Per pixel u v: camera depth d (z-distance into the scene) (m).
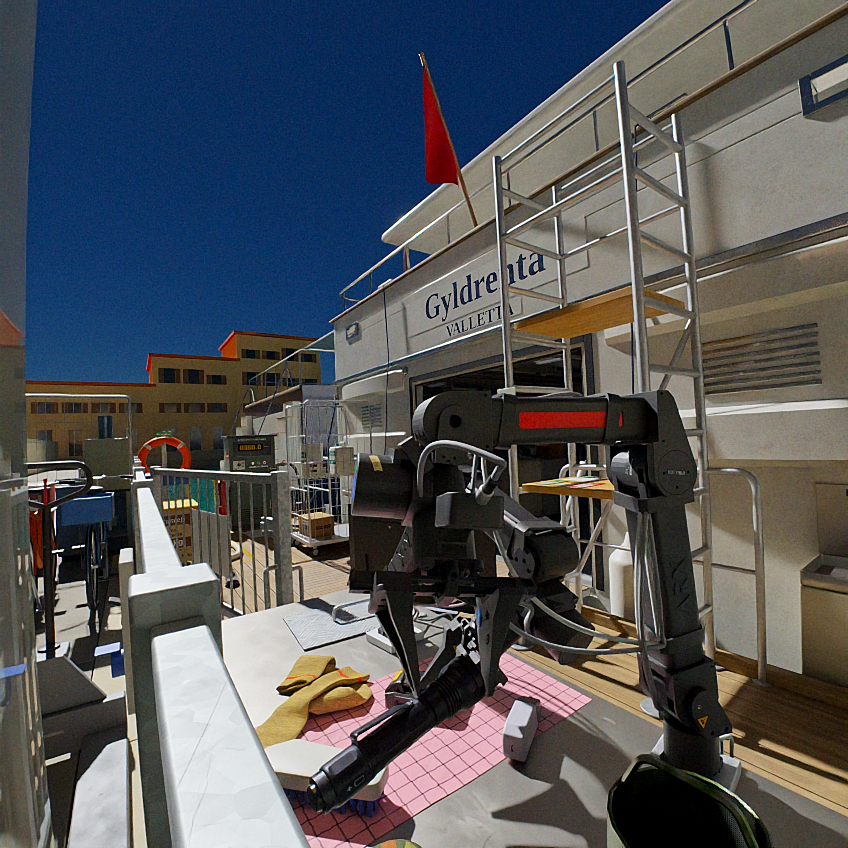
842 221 2.016
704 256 2.586
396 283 5.580
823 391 2.130
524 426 0.434
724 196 2.479
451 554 0.367
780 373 2.282
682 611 0.468
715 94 2.485
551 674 0.748
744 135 2.375
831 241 2.051
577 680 2.063
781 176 2.243
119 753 1.531
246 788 0.123
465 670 0.331
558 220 2.811
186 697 0.171
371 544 3.232
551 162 5.433
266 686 0.746
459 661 0.339
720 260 2.480
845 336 2.050
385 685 0.736
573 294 3.379
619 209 3.034
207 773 0.129
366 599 1.052
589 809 0.465
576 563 0.539
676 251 2.043
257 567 4.252
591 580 3.458
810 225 2.122
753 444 2.319
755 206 2.352
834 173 2.057
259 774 0.129
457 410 0.407
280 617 1.052
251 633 0.965
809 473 2.186
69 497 1.847
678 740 0.480
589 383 3.268
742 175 2.396
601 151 3.099
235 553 4.601
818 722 1.623
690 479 0.456
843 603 1.786
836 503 2.079
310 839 0.442
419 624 0.982
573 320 2.313
